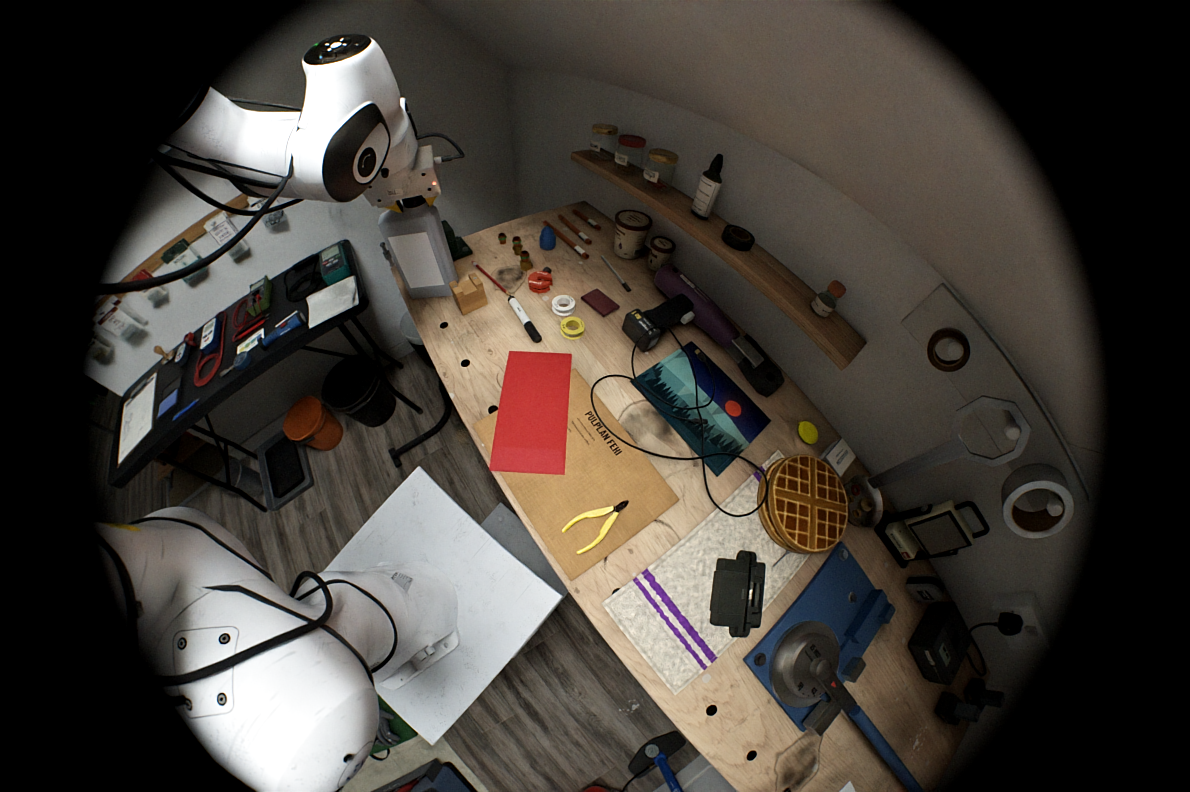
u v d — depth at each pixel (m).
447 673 0.369
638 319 0.565
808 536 0.426
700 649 0.378
